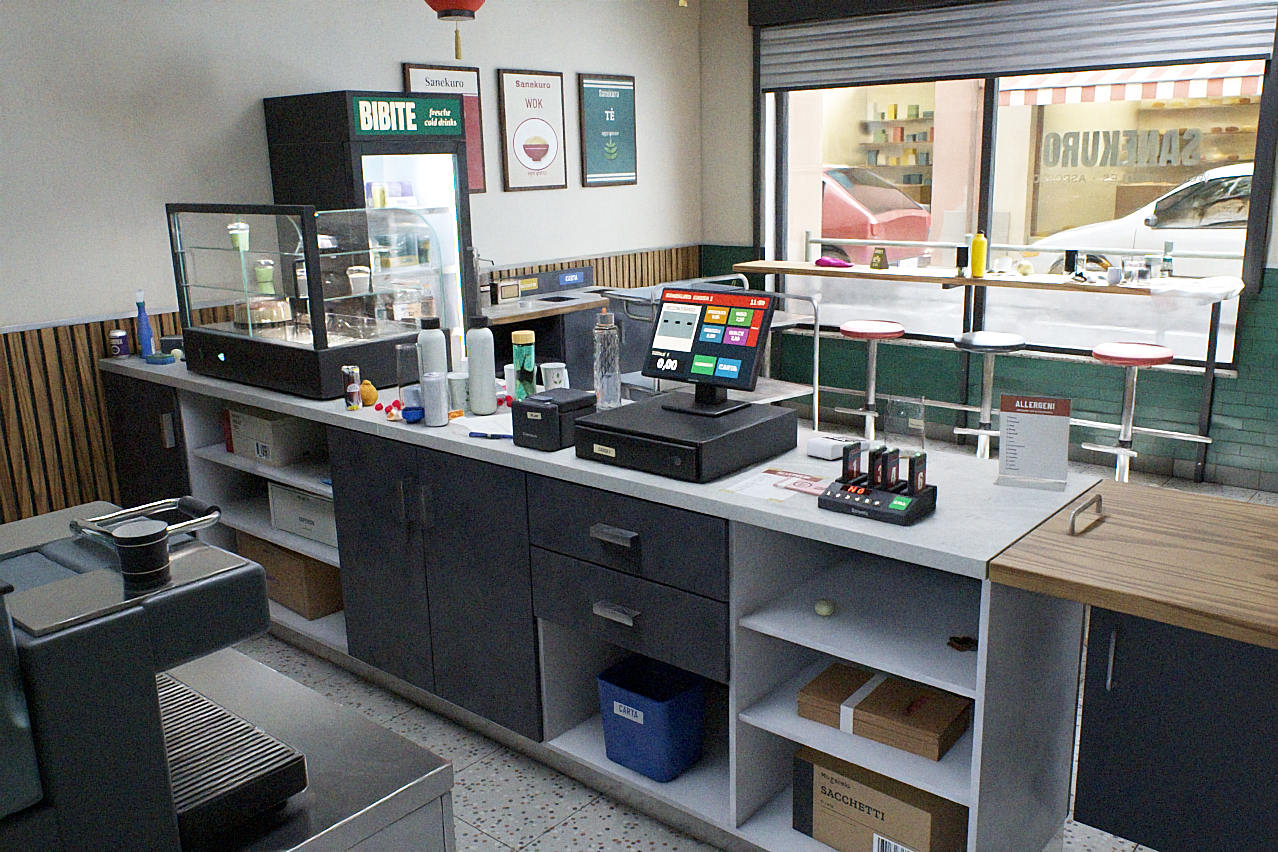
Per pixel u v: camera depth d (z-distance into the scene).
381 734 1.541
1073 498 2.338
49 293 4.187
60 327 4.230
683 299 2.838
